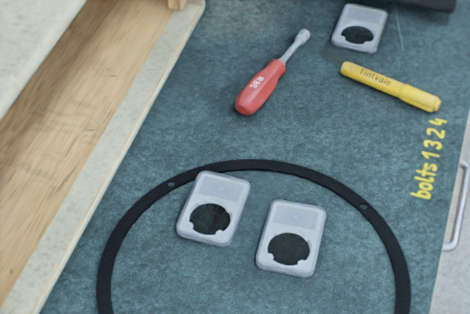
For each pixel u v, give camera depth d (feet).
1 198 2.712
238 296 2.520
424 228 2.705
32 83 3.102
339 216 2.738
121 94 3.062
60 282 2.553
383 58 3.299
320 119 3.056
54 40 2.138
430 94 3.073
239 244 2.657
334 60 3.288
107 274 2.562
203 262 2.607
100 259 2.602
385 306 2.498
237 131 3.011
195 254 2.629
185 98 3.132
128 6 3.436
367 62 3.282
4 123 2.954
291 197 2.794
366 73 3.153
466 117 3.067
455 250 6.262
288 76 3.221
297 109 3.093
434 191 2.816
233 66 3.261
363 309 2.490
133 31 3.321
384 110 3.091
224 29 3.423
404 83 3.196
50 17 2.152
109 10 3.416
